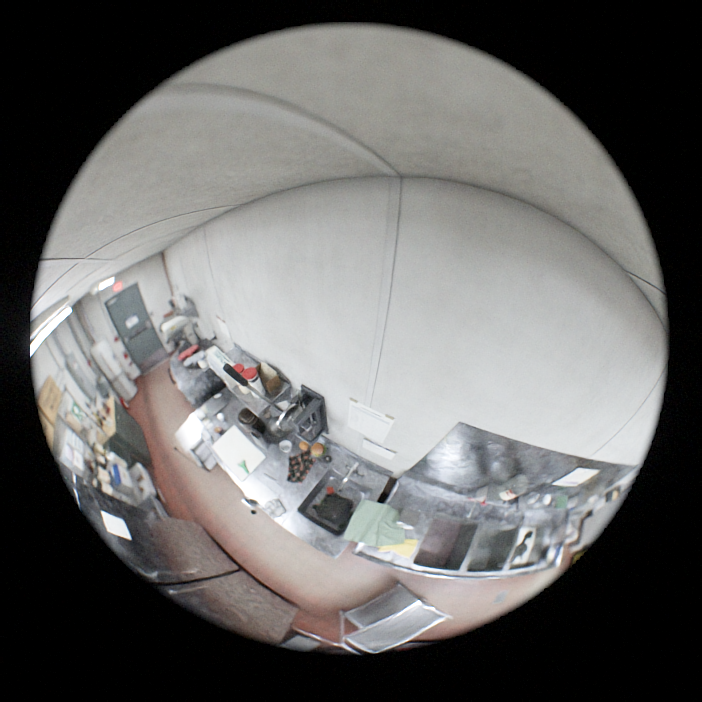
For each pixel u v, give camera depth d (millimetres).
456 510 756
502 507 595
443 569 377
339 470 1096
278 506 803
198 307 1618
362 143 143
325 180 344
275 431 1308
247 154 134
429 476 822
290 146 141
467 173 168
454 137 85
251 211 530
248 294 813
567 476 252
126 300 1788
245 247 651
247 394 948
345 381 731
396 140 125
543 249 191
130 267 1636
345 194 357
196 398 1374
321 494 1110
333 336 632
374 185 314
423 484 854
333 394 837
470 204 240
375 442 891
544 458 344
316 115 77
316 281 548
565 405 258
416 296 411
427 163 178
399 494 938
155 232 382
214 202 350
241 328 1069
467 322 370
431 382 509
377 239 386
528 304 263
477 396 440
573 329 201
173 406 2101
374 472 1085
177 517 736
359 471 1093
